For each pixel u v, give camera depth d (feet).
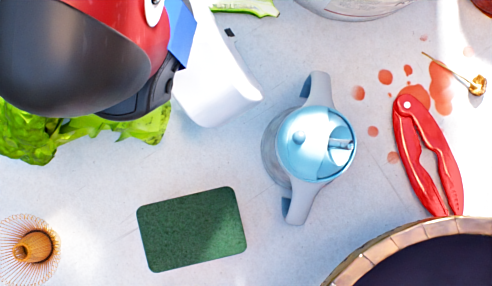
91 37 1.272
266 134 2.279
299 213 2.185
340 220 2.381
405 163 2.370
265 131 2.310
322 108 2.023
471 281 2.232
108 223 2.328
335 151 2.036
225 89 1.875
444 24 2.443
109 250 2.324
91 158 2.336
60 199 2.322
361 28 2.421
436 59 2.434
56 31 1.246
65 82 1.277
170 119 2.360
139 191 2.341
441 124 2.422
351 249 2.378
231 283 2.345
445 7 2.446
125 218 2.333
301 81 2.397
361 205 2.388
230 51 2.024
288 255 2.363
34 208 2.314
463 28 2.447
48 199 2.319
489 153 2.429
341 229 2.379
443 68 2.432
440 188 2.410
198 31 1.893
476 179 2.421
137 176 2.343
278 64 2.395
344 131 2.035
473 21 2.451
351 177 2.391
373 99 2.411
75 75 1.278
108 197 2.333
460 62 2.439
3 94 1.311
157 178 2.347
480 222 1.934
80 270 2.314
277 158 2.126
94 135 2.160
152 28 1.475
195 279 2.338
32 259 2.154
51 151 2.045
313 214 2.376
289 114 2.128
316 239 2.372
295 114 2.044
